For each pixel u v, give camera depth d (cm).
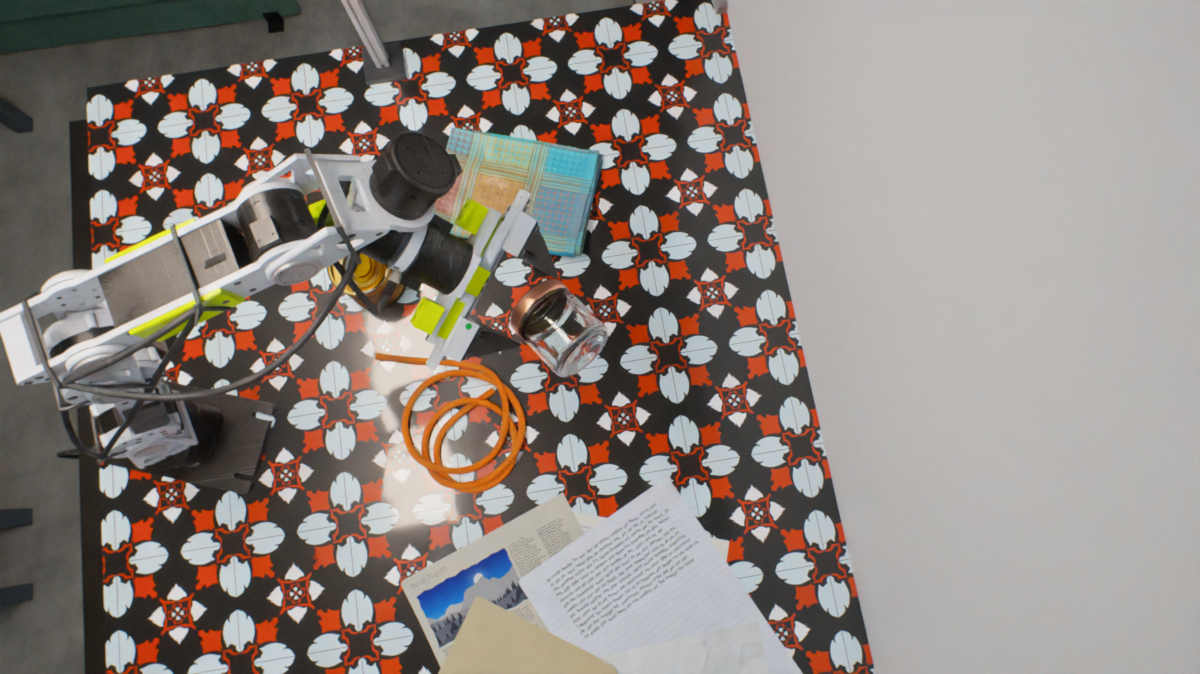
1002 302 55.6
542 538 102.2
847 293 86.4
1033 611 58.2
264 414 105.7
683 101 115.0
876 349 80.6
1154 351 41.6
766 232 110.8
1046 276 49.9
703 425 105.2
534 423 105.4
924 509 75.1
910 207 67.5
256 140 114.0
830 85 81.3
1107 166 42.9
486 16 214.4
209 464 103.4
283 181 63.9
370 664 99.2
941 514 71.5
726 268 109.7
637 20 117.8
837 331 91.8
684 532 102.3
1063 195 47.0
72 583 184.0
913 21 61.7
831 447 101.6
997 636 64.6
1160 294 40.5
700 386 106.3
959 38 55.5
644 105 114.9
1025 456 55.9
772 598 100.6
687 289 109.1
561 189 110.8
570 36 117.3
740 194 112.0
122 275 63.0
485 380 105.8
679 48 116.8
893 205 70.9
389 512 103.0
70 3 193.8
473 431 105.2
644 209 111.6
